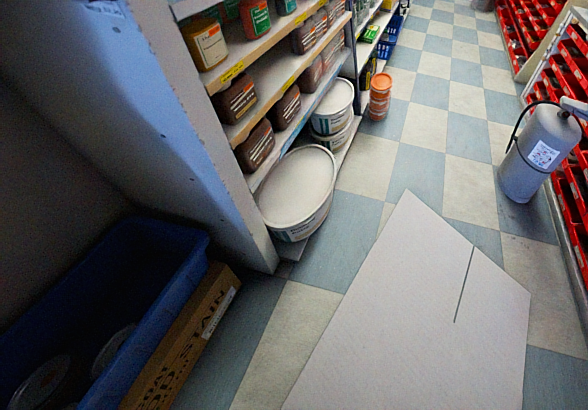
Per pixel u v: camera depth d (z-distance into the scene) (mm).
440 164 1306
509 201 1206
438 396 705
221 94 481
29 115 455
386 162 1264
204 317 676
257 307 789
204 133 431
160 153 476
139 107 397
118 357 470
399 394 697
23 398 473
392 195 1137
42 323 512
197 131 415
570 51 1441
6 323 485
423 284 898
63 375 497
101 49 332
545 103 1023
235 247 742
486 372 756
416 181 1210
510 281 945
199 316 655
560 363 800
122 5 283
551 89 1456
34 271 509
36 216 493
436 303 863
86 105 420
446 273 934
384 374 721
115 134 462
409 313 831
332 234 978
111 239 610
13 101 433
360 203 1087
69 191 535
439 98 1716
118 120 431
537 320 874
